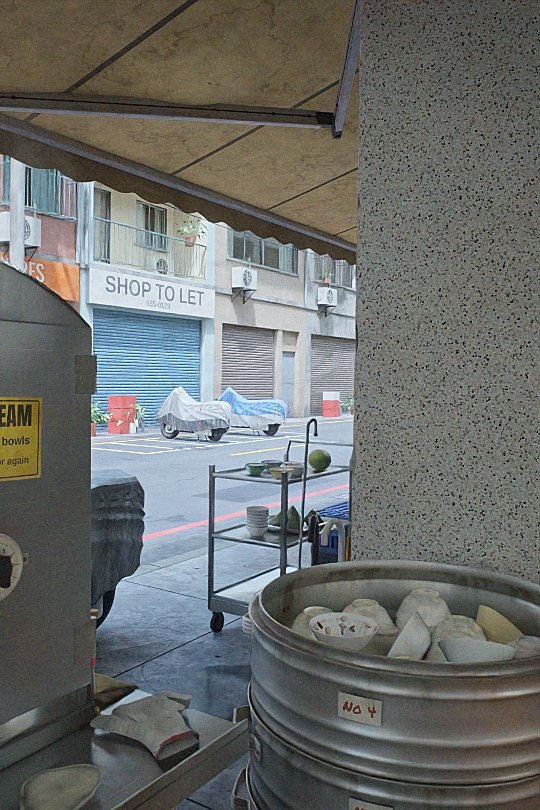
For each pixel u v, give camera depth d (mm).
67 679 1025
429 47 1587
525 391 1489
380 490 1676
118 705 1141
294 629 1413
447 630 1360
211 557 3610
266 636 1175
